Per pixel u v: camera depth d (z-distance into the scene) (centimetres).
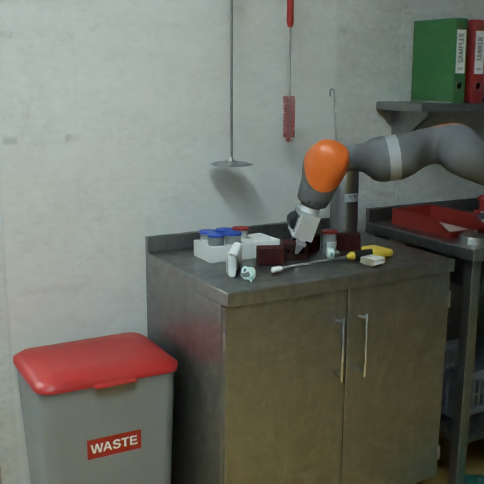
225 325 198.1
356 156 227.7
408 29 284.4
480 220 265.1
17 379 234.1
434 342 237.4
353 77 275.9
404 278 224.1
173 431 236.1
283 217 271.8
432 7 288.2
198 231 248.4
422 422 241.5
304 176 223.4
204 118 249.5
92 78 228.7
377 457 234.4
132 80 235.0
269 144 263.5
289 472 217.9
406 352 232.1
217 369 204.1
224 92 251.4
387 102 277.1
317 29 264.6
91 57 227.4
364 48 275.9
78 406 203.7
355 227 257.7
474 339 247.9
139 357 216.8
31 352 220.5
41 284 232.5
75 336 241.1
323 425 221.0
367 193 288.7
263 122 260.7
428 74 279.3
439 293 234.5
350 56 273.5
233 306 196.5
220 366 202.3
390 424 234.5
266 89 259.0
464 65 270.0
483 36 272.1
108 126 234.0
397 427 236.3
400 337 229.7
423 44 279.9
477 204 308.5
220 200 258.0
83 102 228.7
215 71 248.4
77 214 234.2
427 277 230.7
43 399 199.8
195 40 242.9
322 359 216.2
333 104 260.3
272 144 264.1
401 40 283.9
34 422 209.9
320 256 236.1
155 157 243.5
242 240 236.8
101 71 229.7
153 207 246.4
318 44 265.9
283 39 258.7
